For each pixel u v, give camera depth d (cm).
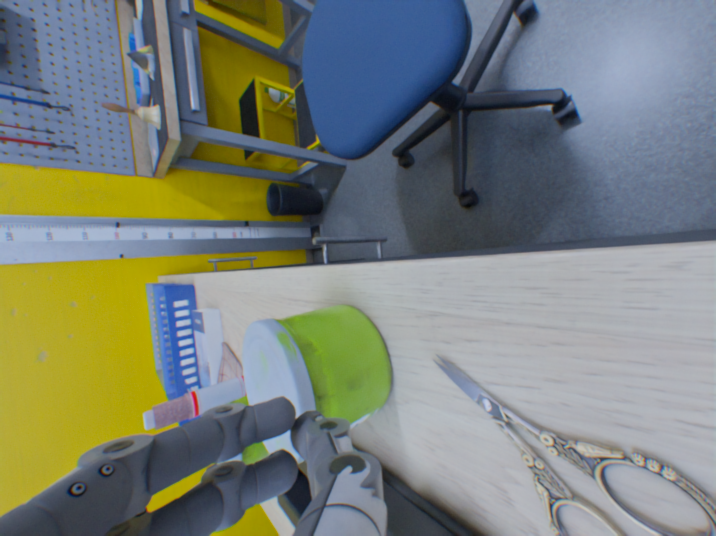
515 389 14.0
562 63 79.9
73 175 113.8
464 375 15.8
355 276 22.5
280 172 166.9
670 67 65.1
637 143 70.2
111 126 120.9
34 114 106.2
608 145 74.2
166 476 8.6
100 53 119.1
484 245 101.4
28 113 105.2
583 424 12.0
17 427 102.4
